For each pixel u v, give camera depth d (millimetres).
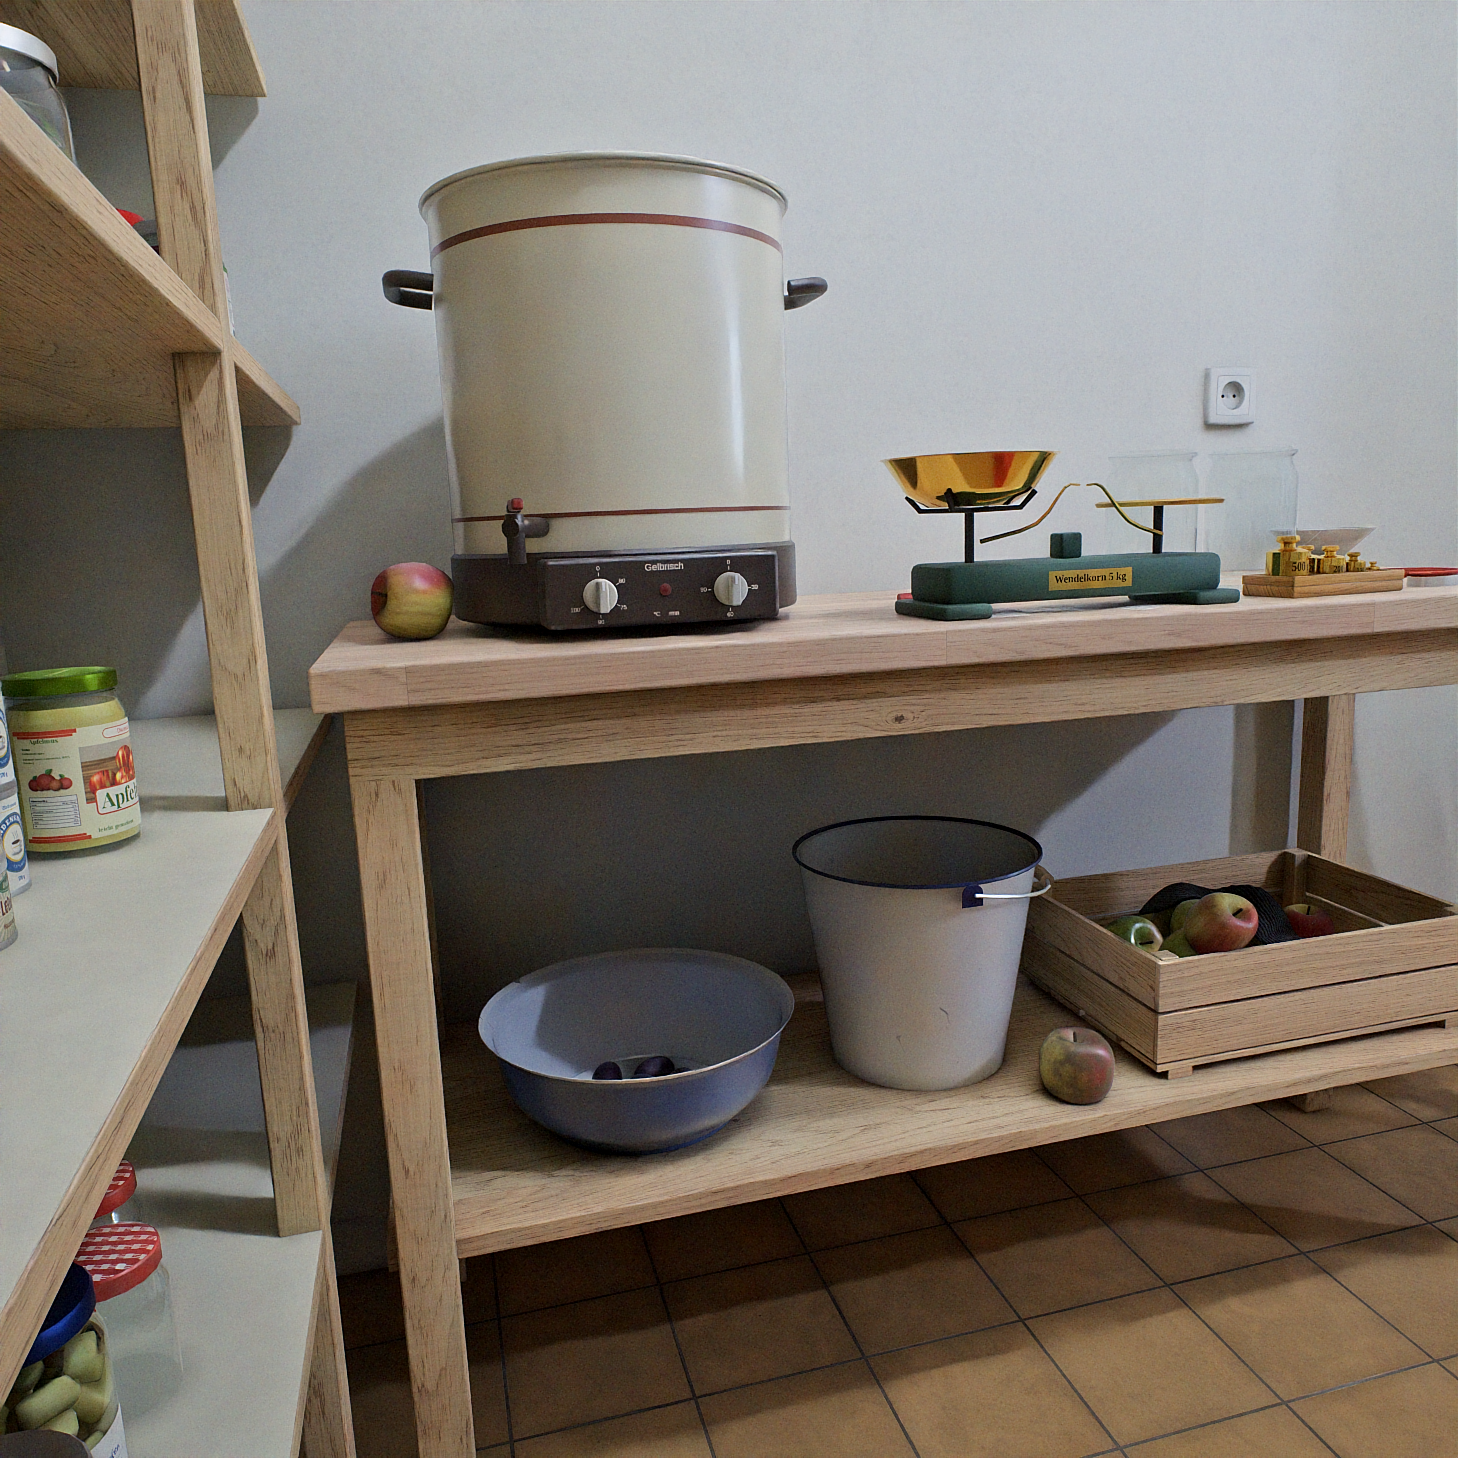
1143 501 1100
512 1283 1457
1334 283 1654
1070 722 1656
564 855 1488
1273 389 1655
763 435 1065
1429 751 1839
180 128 767
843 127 1432
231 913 650
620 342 976
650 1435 1204
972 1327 1345
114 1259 718
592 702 959
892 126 1448
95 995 507
